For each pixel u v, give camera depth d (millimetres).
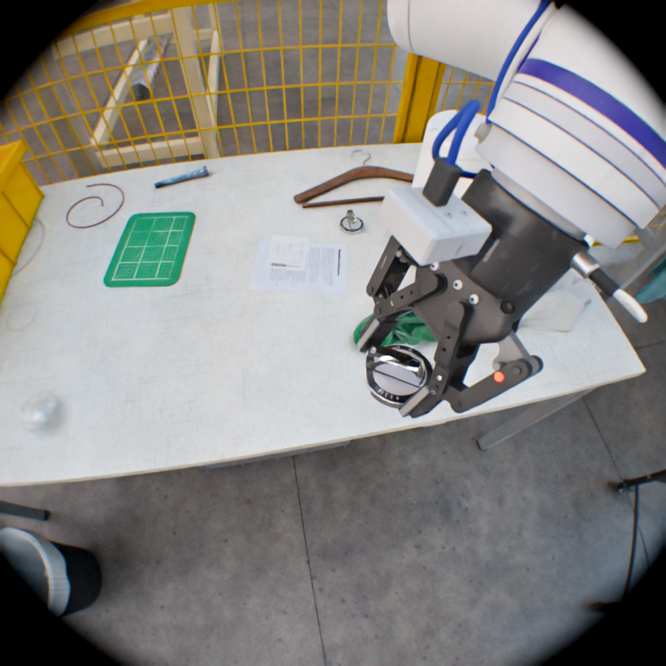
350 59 3270
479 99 2915
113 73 3112
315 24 3891
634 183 127
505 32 212
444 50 255
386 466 1296
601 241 150
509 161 152
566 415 1415
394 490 1252
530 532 1176
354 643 993
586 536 1161
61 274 749
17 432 559
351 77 3026
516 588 1078
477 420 1398
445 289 226
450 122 137
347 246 815
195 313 705
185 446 567
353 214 831
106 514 1161
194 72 1607
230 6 4389
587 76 118
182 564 1096
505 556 1135
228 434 580
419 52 278
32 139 2472
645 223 146
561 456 1323
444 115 612
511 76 167
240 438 577
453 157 134
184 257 779
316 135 2458
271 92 2818
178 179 914
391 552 1143
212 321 696
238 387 625
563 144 132
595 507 1216
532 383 646
